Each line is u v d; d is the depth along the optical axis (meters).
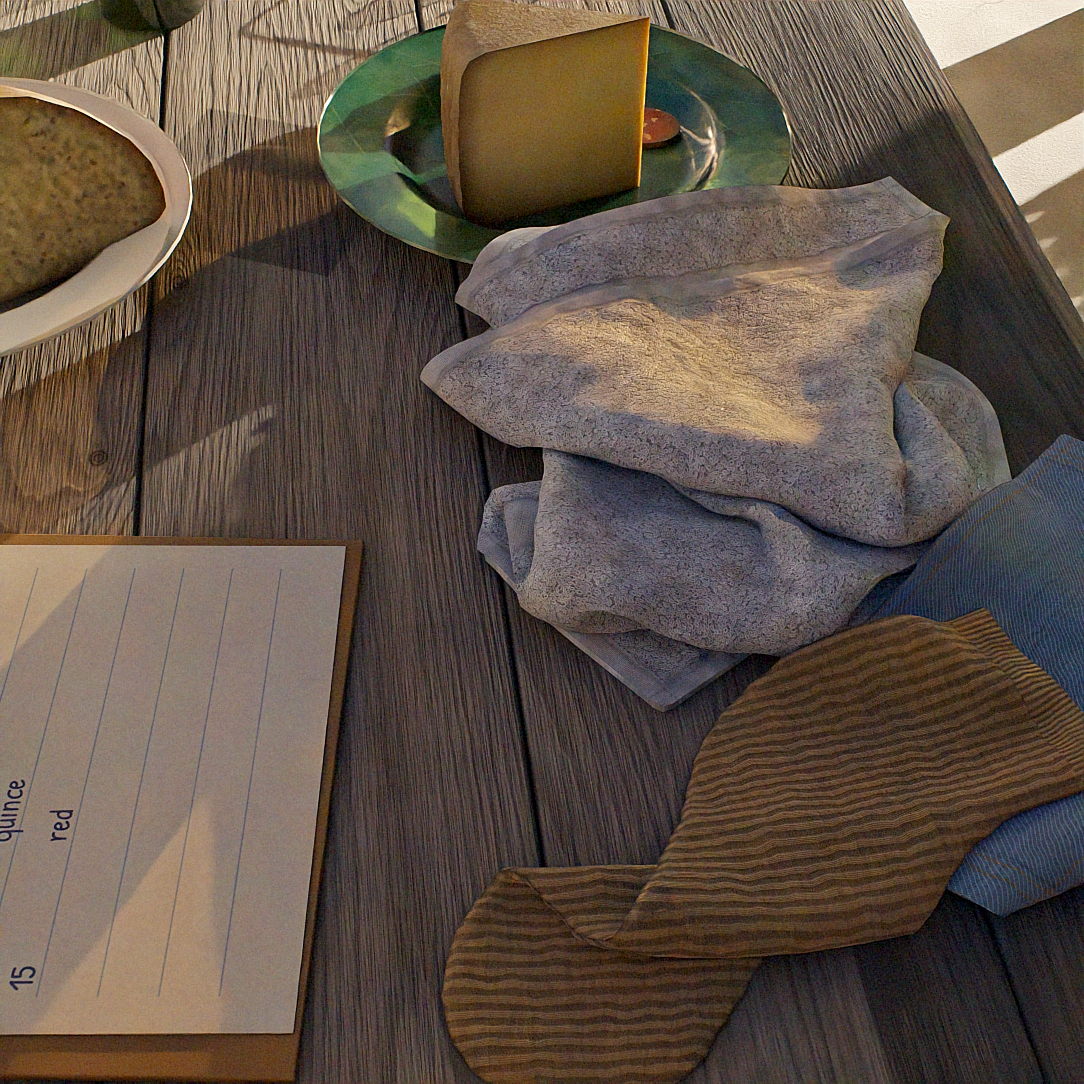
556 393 0.680
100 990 0.525
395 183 0.813
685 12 0.975
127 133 0.837
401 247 0.810
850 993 0.532
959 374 0.741
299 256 0.804
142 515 0.679
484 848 0.569
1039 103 2.329
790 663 0.605
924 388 0.709
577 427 0.664
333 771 0.587
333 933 0.545
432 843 0.570
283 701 0.607
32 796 0.577
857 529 0.628
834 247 0.807
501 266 0.747
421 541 0.671
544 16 0.771
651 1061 0.510
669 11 0.977
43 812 0.572
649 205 0.761
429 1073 0.512
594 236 0.748
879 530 0.624
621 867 0.550
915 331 0.745
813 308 0.755
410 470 0.700
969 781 0.576
